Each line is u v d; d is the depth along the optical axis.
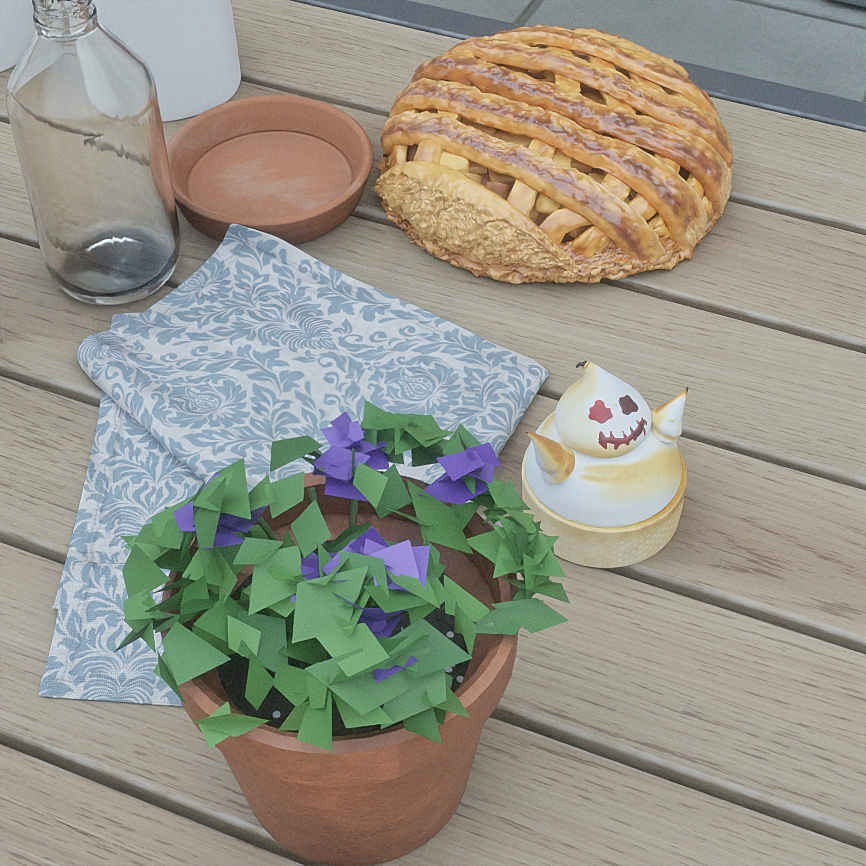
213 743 0.548
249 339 0.847
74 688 0.707
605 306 0.874
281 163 0.951
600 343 0.854
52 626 0.732
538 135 0.882
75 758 0.686
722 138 0.909
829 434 0.806
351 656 0.533
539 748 0.684
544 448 0.713
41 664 0.718
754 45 2.346
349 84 1.018
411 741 0.559
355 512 0.603
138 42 0.954
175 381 0.825
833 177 0.946
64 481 0.792
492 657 0.578
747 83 1.012
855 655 0.714
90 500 0.781
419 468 0.787
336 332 0.859
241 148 0.961
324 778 0.567
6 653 0.723
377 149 0.972
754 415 0.816
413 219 0.890
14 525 0.773
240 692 0.598
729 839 0.654
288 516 0.645
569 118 0.892
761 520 0.768
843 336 0.855
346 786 0.570
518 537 0.590
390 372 0.837
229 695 0.598
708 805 0.664
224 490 0.575
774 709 0.695
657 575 0.748
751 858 0.648
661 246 0.880
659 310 0.871
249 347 0.843
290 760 0.561
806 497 0.777
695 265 0.895
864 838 0.655
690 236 0.888
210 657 0.562
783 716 0.693
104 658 0.718
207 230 0.908
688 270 0.892
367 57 1.039
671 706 0.697
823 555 0.752
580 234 0.873
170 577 0.607
